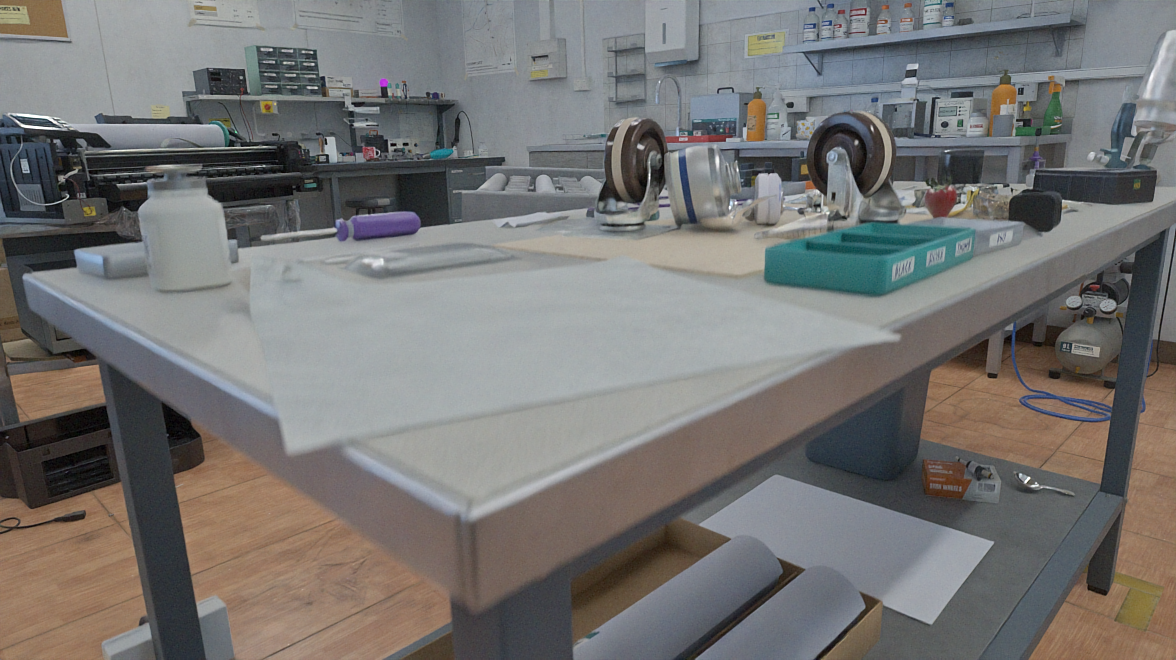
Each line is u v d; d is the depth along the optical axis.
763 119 3.336
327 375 0.375
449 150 5.110
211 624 0.870
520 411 0.321
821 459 1.618
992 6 3.136
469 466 0.268
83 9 4.199
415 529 0.260
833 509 1.420
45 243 2.389
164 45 4.505
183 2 4.541
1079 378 2.810
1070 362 2.700
